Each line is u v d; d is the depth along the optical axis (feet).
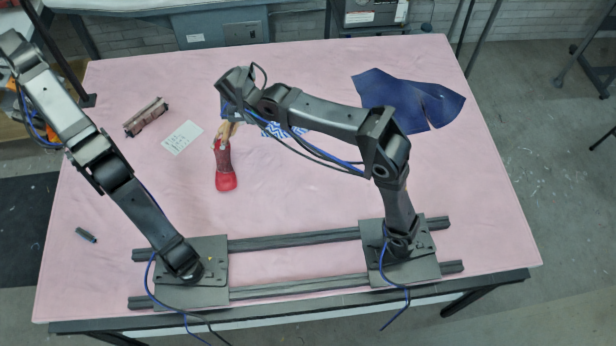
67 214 3.611
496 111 7.813
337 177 3.877
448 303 5.826
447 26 8.397
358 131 2.302
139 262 3.391
